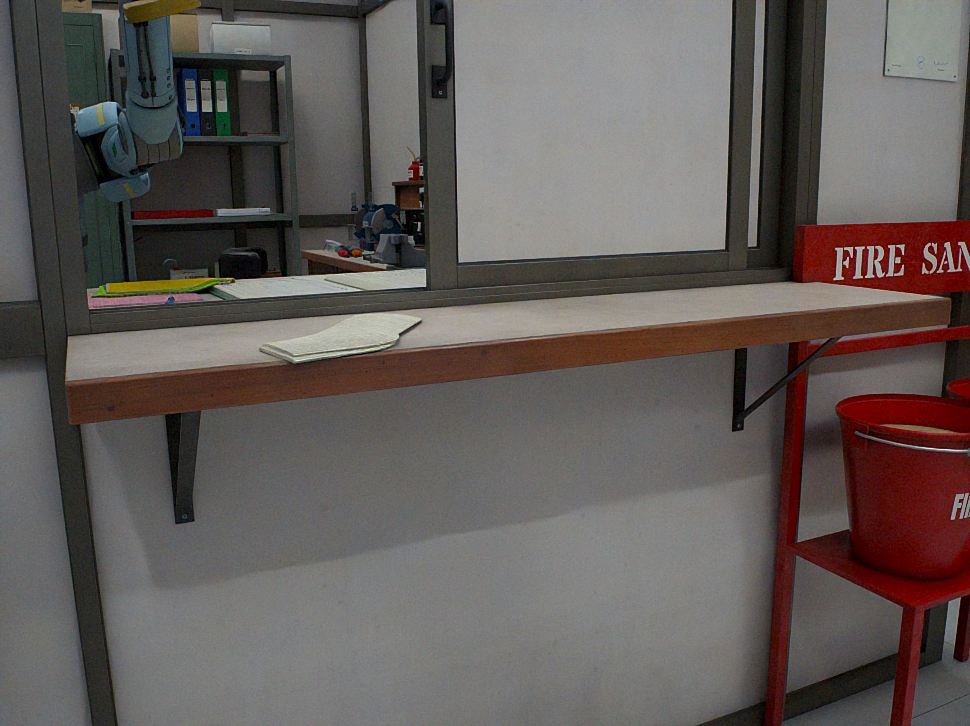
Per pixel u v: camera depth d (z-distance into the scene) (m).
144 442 1.114
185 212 4.446
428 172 1.202
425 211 1.223
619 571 1.495
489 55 1.216
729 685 1.666
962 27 1.639
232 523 1.183
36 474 1.063
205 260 4.925
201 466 1.151
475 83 1.214
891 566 1.441
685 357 1.476
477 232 1.256
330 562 1.257
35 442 1.056
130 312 1.056
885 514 1.422
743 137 1.430
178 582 1.164
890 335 1.623
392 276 1.521
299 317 1.150
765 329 1.112
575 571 1.453
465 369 0.934
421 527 1.312
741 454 1.572
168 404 0.805
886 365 1.703
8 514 1.056
